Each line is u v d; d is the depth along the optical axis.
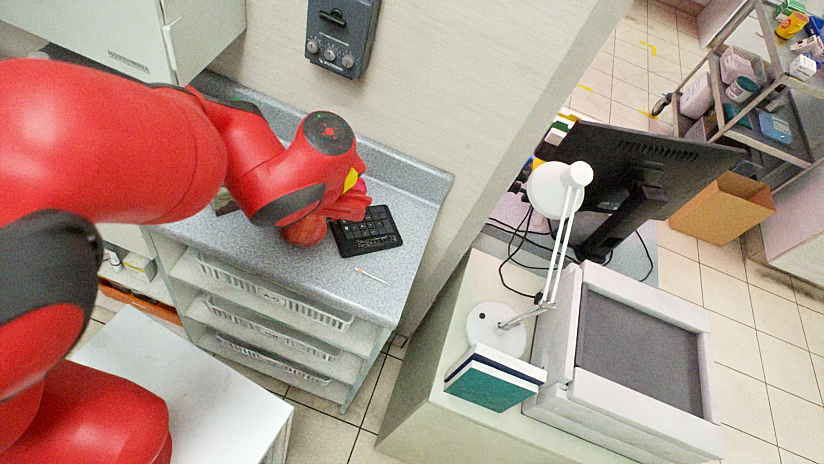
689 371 1.066
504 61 0.809
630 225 1.214
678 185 1.239
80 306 0.257
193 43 0.766
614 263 1.384
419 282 1.460
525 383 0.936
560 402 0.974
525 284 1.309
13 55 1.211
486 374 0.933
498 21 0.759
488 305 1.218
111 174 0.291
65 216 0.252
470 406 1.077
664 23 4.192
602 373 1.005
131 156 0.298
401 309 0.946
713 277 2.557
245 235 0.948
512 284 1.297
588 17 0.712
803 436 2.135
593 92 3.275
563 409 0.997
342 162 0.603
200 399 0.837
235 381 0.868
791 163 2.691
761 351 2.351
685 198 1.309
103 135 0.279
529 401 1.071
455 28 0.790
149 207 0.338
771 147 2.397
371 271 0.976
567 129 1.516
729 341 2.334
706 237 2.678
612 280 1.127
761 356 2.333
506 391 0.972
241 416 0.839
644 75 3.590
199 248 0.935
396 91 0.927
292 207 0.594
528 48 0.778
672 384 1.035
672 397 1.017
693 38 4.171
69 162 0.268
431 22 0.795
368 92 0.951
